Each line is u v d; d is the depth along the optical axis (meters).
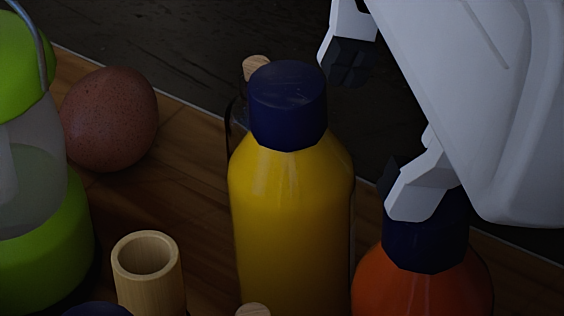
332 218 0.566
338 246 0.580
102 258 0.682
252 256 0.587
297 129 0.545
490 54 0.358
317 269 0.581
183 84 2.012
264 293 0.596
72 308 0.455
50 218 0.620
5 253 0.609
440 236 0.471
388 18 0.419
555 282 0.627
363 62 0.474
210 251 0.677
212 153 0.743
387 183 0.420
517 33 0.351
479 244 0.657
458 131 0.367
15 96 0.564
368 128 1.872
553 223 0.348
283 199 0.557
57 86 0.814
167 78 2.030
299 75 0.555
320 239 0.569
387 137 1.850
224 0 2.194
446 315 0.486
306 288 0.587
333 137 0.571
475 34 0.367
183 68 2.047
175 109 0.781
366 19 0.478
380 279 0.497
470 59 0.368
